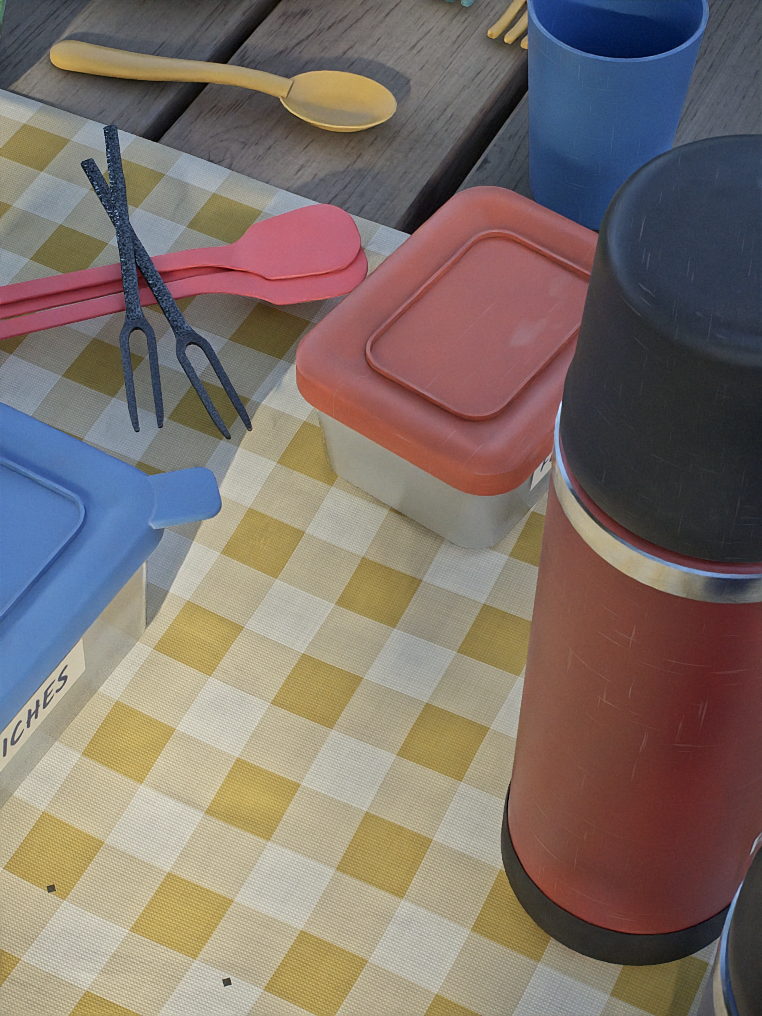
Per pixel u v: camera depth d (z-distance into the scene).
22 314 0.803
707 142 0.463
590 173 0.833
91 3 0.959
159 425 0.766
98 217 0.863
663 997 0.638
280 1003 0.635
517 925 0.653
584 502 0.489
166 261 0.816
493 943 0.649
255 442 0.784
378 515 0.761
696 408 0.439
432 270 0.757
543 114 0.824
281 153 0.893
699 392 0.436
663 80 0.794
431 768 0.690
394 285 0.748
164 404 0.796
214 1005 0.634
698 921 0.626
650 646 0.506
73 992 0.636
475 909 0.657
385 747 0.696
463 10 0.959
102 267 0.815
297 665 0.717
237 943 0.648
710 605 0.486
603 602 0.505
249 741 0.697
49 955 0.644
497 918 0.655
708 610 0.488
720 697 0.518
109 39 0.942
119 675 0.713
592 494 0.483
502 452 0.697
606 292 0.445
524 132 0.904
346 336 0.732
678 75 0.798
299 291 0.810
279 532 0.755
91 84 0.921
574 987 0.640
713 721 0.527
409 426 0.704
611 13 0.846
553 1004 0.636
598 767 0.559
